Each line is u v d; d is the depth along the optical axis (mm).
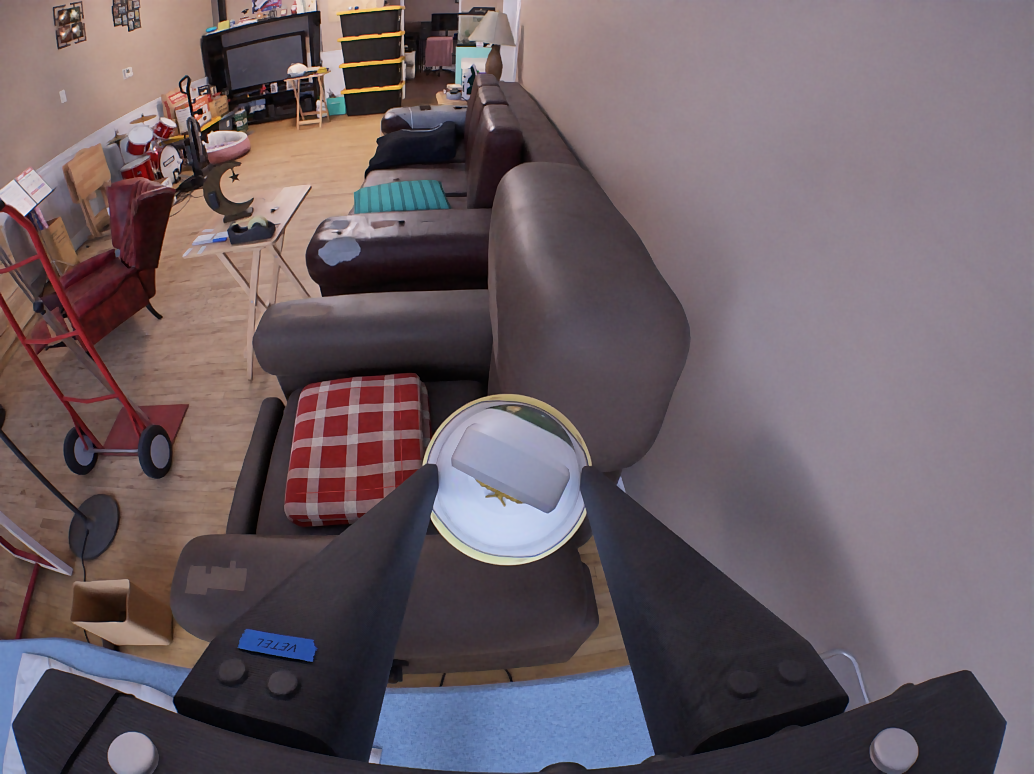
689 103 799
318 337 1041
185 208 2930
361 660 54
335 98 4699
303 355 1053
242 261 2337
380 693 59
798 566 577
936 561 332
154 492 1286
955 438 324
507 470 74
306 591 63
